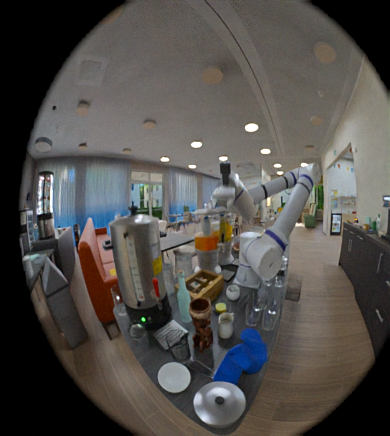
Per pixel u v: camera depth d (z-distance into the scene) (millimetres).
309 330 902
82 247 639
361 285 761
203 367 294
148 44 753
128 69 1026
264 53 1080
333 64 591
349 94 884
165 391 174
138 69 1135
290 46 772
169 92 1971
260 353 327
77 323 446
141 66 1107
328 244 3320
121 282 381
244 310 593
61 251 918
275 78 1560
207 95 2241
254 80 1735
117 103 1675
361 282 781
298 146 4325
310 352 637
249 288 784
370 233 844
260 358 304
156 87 1726
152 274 444
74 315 449
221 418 78
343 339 504
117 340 744
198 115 2981
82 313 742
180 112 2747
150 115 2571
